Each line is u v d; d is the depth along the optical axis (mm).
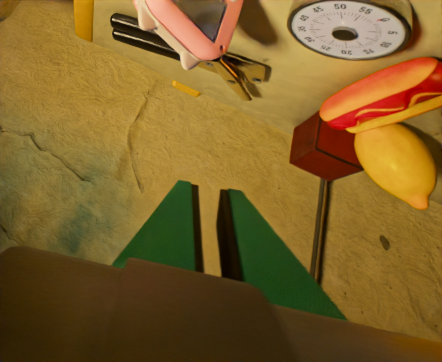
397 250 526
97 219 539
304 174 581
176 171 579
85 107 634
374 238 533
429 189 318
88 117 625
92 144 600
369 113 327
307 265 513
